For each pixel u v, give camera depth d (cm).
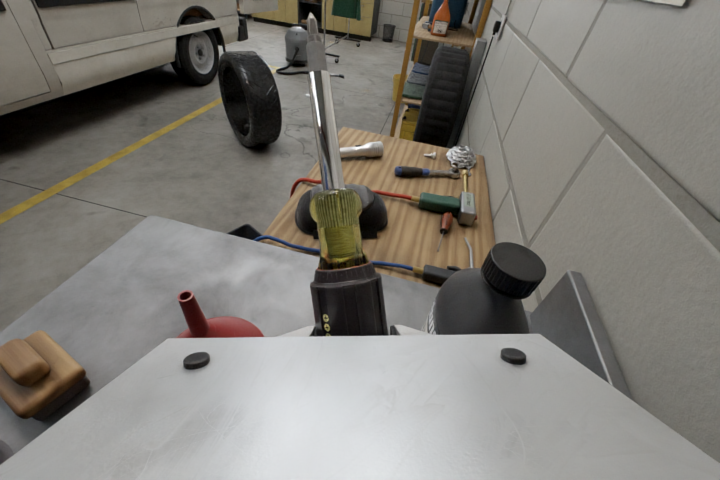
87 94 297.7
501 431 5.5
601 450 5.1
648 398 25.4
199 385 6.9
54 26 198.5
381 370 7.5
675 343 24.3
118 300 38.9
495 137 96.2
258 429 5.6
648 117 33.1
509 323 23.1
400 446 5.2
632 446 5.2
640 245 30.1
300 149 261.8
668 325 25.2
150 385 6.9
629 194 33.2
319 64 13.7
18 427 28.3
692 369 22.6
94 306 38.0
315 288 13.5
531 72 76.6
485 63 150.5
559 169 50.2
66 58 208.6
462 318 24.6
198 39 324.4
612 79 41.4
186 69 316.0
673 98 30.4
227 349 8.6
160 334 36.3
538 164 58.9
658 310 26.5
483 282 24.6
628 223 32.3
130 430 5.6
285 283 43.7
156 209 186.5
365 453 5.1
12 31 179.3
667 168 29.1
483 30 189.4
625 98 37.7
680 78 30.2
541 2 82.6
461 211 72.8
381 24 663.5
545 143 58.0
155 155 230.7
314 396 6.5
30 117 252.8
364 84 416.3
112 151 228.4
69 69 212.3
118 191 195.1
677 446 5.2
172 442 5.3
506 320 23.1
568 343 33.9
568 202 45.0
